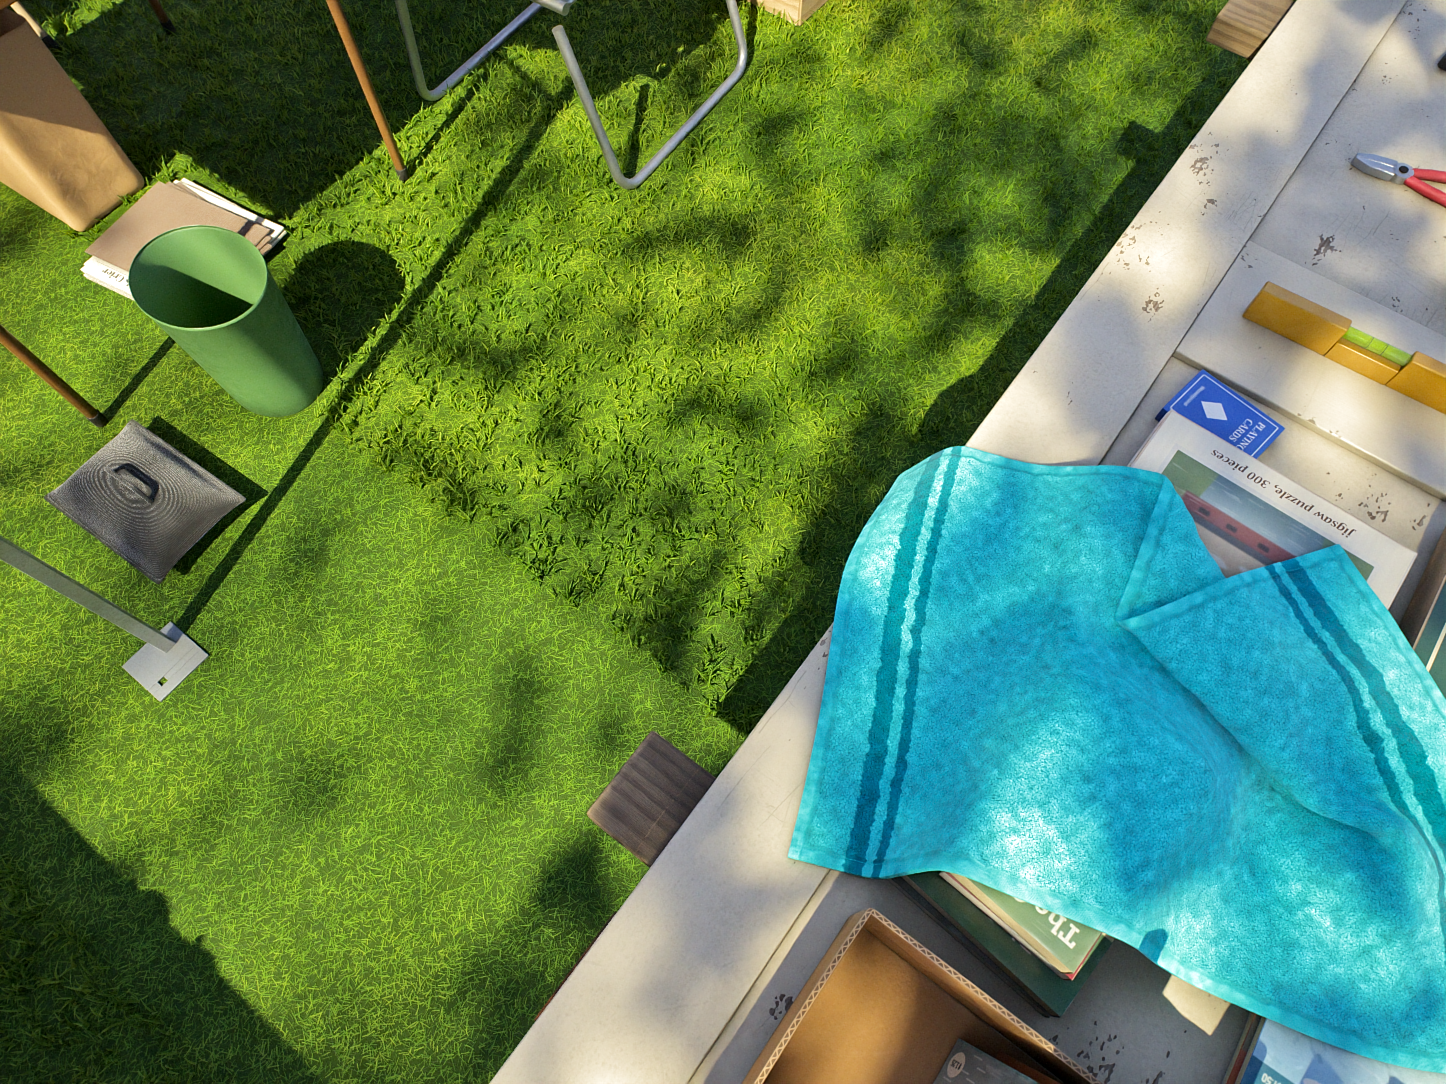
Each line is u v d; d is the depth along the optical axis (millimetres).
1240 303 926
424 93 2049
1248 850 696
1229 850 685
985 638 762
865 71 2147
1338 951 653
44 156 1784
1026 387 880
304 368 1682
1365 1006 638
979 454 843
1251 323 915
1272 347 903
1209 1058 647
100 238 1871
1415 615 758
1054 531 784
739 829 703
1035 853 625
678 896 682
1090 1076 555
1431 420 868
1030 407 871
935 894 660
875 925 623
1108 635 736
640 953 666
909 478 867
